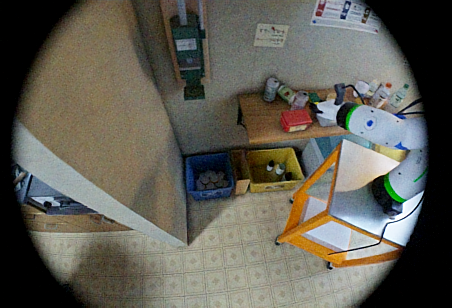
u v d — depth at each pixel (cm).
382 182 63.9
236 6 67.8
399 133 47.4
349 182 70.5
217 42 79.8
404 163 54.2
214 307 112.6
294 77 100.4
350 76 102.4
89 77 35.7
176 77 90.3
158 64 85.2
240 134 139.2
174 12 65.3
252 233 139.8
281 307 111.2
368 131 50.4
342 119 60.1
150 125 76.3
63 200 78.0
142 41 73.2
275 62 91.4
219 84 99.3
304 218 114.5
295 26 76.3
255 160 164.6
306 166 152.9
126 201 47.9
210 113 116.9
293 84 104.6
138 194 56.5
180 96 103.0
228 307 112.5
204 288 119.4
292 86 105.8
